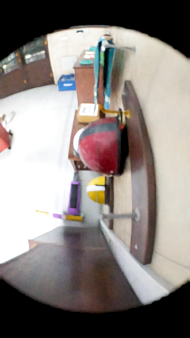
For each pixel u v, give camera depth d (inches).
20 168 56.72
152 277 4.17
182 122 4.40
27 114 68.81
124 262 10.58
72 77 73.54
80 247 20.51
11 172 55.80
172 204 5.35
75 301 4.10
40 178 55.59
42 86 80.17
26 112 69.52
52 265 10.79
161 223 6.13
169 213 5.49
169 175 5.96
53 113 68.44
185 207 4.19
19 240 44.60
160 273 4.17
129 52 9.22
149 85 7.17
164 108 5.89
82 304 3.74
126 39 8.11
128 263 8.70
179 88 3.80
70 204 50.06
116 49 15.85
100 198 29.32
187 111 3.80
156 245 6.00
